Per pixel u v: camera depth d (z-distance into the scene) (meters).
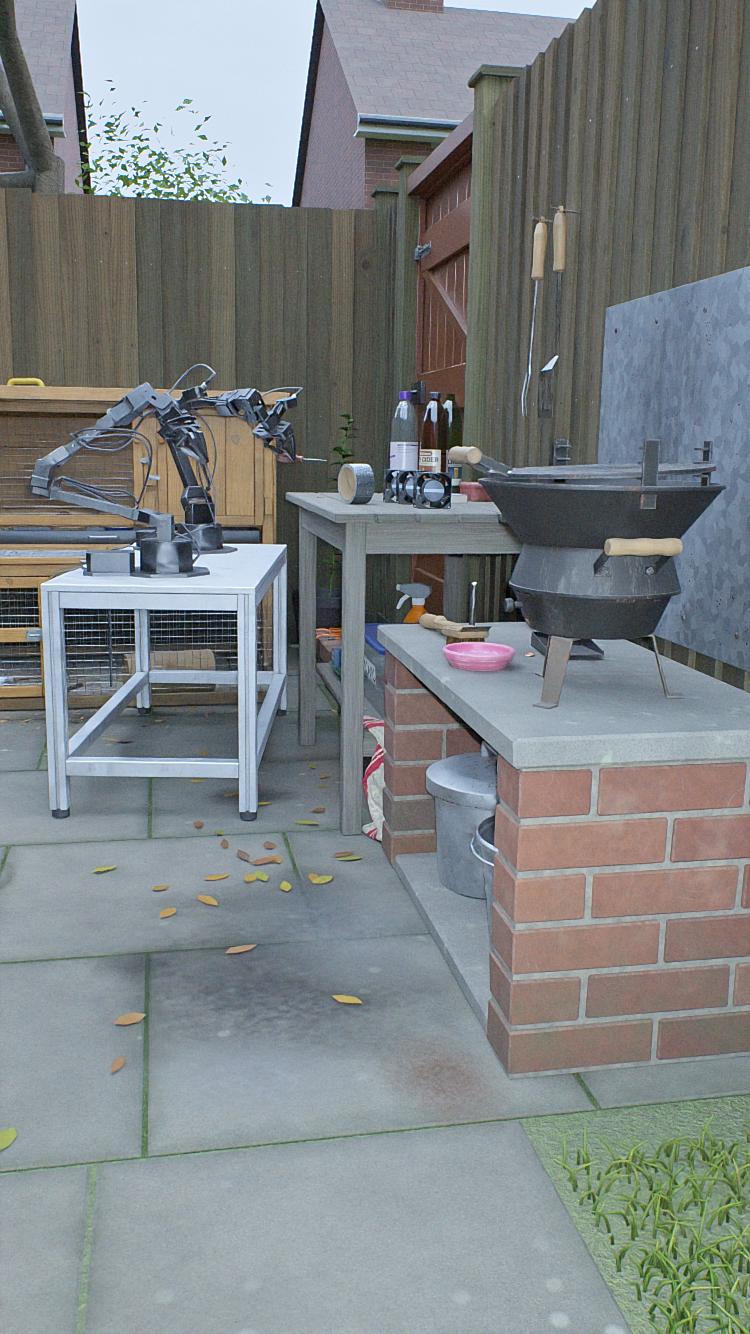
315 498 2.849
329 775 2.928
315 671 3.190
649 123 2.084
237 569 2.805
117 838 2.454
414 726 2.252
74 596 2.472
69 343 4.373
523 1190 1.317
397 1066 1.575
